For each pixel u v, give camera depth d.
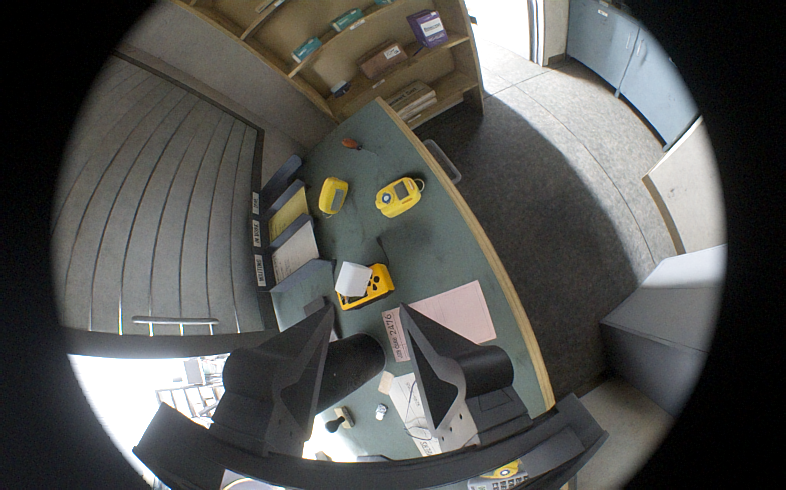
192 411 2.113
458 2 0.426
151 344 0.162
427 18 0.545
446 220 0.344
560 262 0.907
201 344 0.270
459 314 0.303
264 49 0.522
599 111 0.762
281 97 0.886
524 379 0.227
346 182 0.439
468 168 1.283
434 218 0.355
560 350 0.793
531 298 0.962
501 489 0.141
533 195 1.045
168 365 2.500
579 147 0.885
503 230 1.114
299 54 0.566
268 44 0.542
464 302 0.303
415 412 0.294
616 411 0.265
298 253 0.464
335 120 0.970
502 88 1.222
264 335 0.434
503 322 0.268
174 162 0.340
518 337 0.251
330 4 0.460
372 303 0.381
